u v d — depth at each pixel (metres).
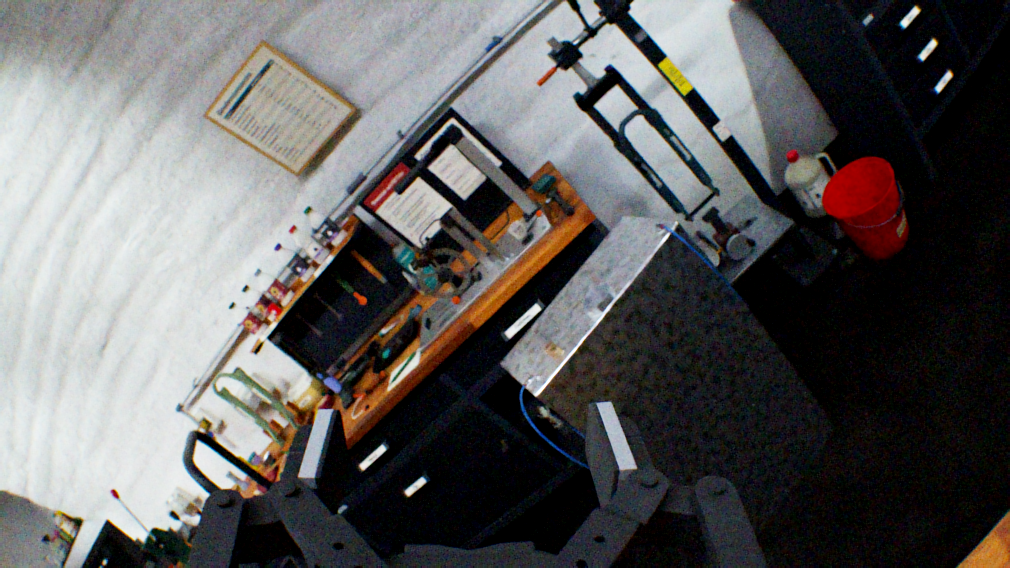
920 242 1.593
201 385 2.449
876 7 1.403
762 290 2.133
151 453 2.591
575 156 2.290
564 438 2.081
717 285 1.242
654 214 2.426
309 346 2.304
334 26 1.760
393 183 2.076
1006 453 0.935
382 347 2.080
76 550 2.881
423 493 1.942
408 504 1.958
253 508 0.144
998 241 1.288
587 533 0.130
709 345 1.262
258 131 1.844
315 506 0.142
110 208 1.756
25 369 1.907
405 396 1.745
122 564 2.930
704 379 1.274
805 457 1.446
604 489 0.171
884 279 1.649
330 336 2.294
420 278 1.781
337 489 0.174
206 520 0.131
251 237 2.144
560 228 1.631
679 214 2.430
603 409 0.187
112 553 2.886
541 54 2.063
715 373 1.281
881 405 1.382
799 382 1.381
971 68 1.487
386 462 1.881
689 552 0.152
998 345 1.126
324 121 1.933
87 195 1.656
